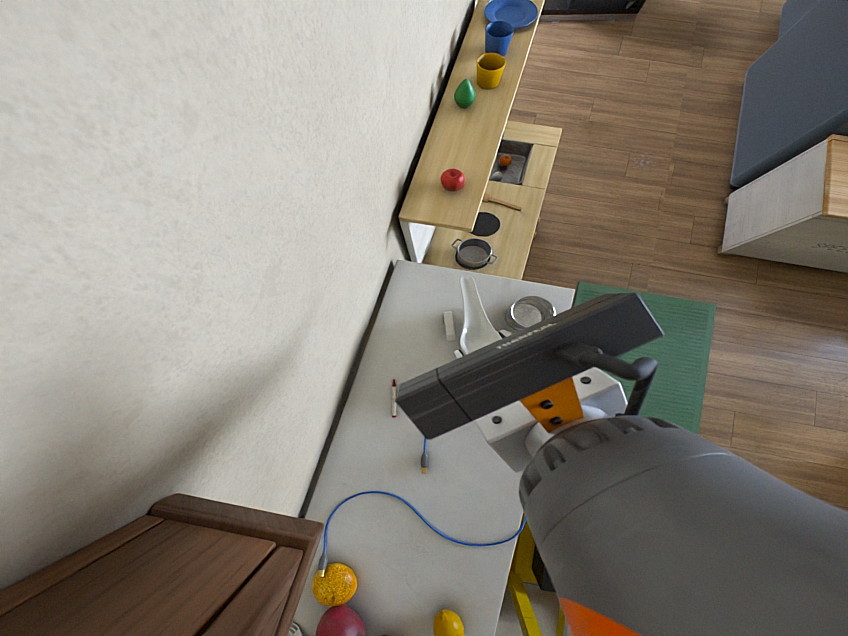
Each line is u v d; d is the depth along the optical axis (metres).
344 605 0.523
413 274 0.658
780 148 1.255
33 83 0.109
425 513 0.566
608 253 1.479
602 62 1.703
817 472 1.282
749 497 0.100
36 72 0.109
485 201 0.962
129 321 0.166
